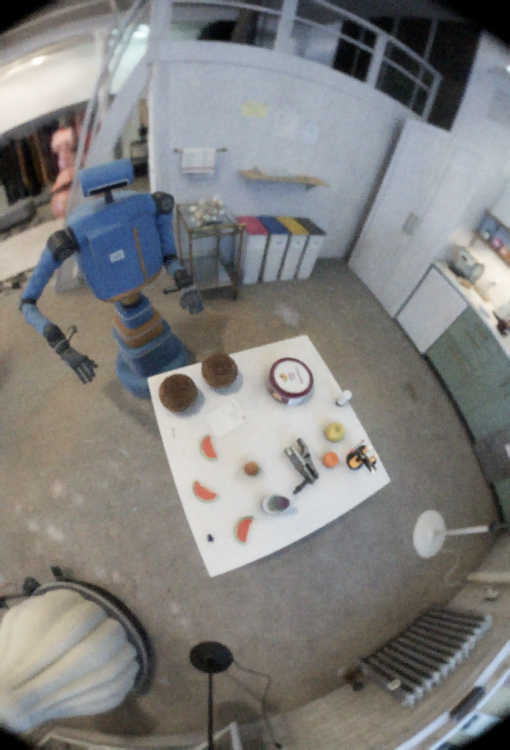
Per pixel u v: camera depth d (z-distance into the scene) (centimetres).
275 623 103.5
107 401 165.6
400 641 81.5
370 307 260.2
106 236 76.8
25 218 313.5
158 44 52.6
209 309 223.8
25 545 100.2
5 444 132.0
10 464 125.8
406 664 58.3
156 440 156.8
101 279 90.0
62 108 216.4
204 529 71.8
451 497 152.9
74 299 215.2
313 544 132.8
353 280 284.9
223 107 117.5
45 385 163.4
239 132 141.2
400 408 193.2
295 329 223.5
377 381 205.0
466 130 95.5
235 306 229.6
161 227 99.1
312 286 263.0
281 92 111.6
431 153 123.3
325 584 118.8
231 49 69.4
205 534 70.9
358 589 116.5
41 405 154.5
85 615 67.3
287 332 220.2
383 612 105.7
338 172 194.4
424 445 176.8
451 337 186.3
